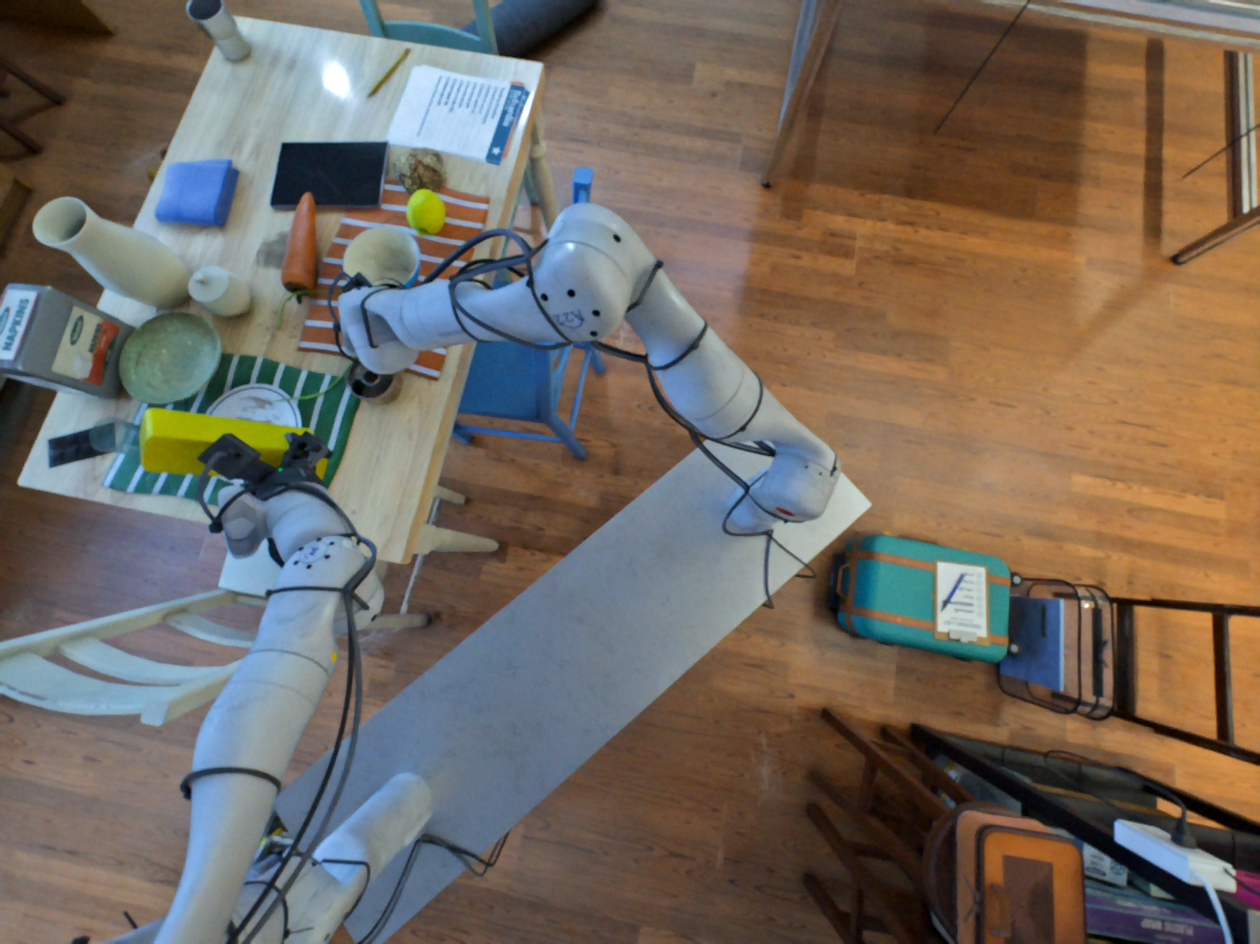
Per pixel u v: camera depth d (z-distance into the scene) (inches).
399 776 33.57
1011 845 33.57
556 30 80.94
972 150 77.21
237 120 43.48
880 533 65.23
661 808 58.82
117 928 56.77
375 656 62.60
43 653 32.42
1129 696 53.00
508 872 57.59
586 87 80.27
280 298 39.91
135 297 37.07
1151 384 69.13
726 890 57.04
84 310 35.28
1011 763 56.32
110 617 37.10
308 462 24.96
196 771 12.94
